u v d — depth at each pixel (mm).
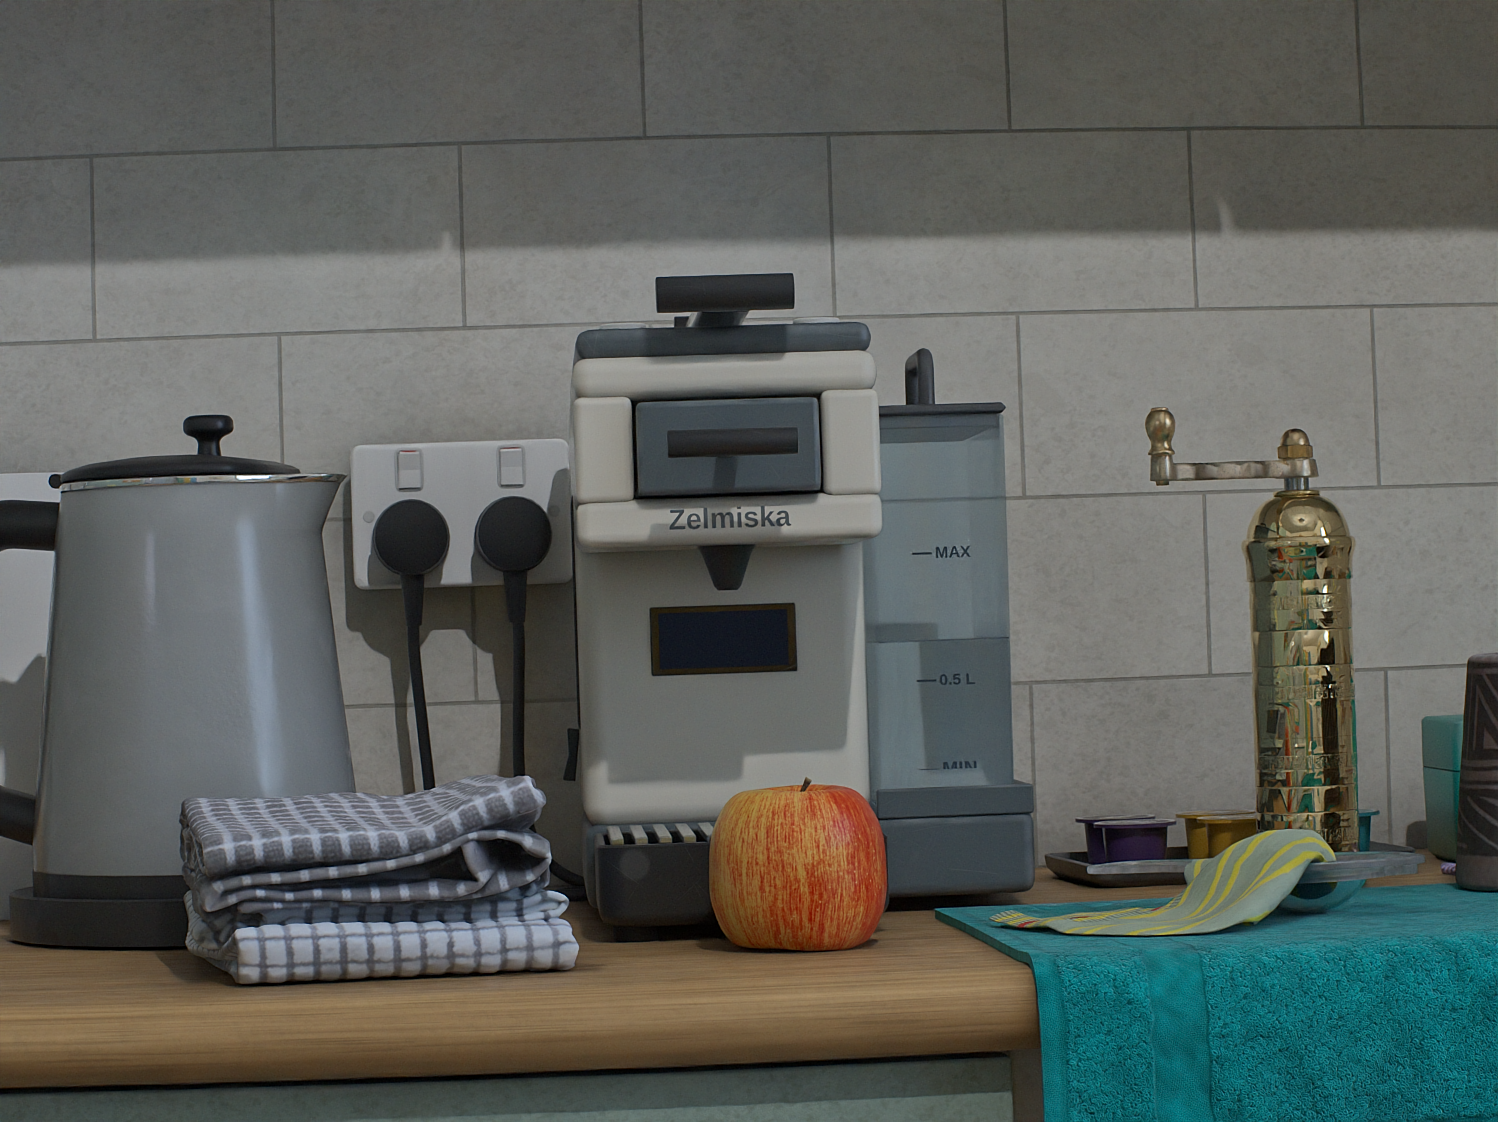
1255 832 1873
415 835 1481
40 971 1556
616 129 2014
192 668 1675
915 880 1743
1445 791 1920
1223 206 2043
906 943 1576
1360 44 2052
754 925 1545
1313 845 1552
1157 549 2037
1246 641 2041
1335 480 2047
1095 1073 1422
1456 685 2051
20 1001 1422
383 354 2001
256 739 1681
